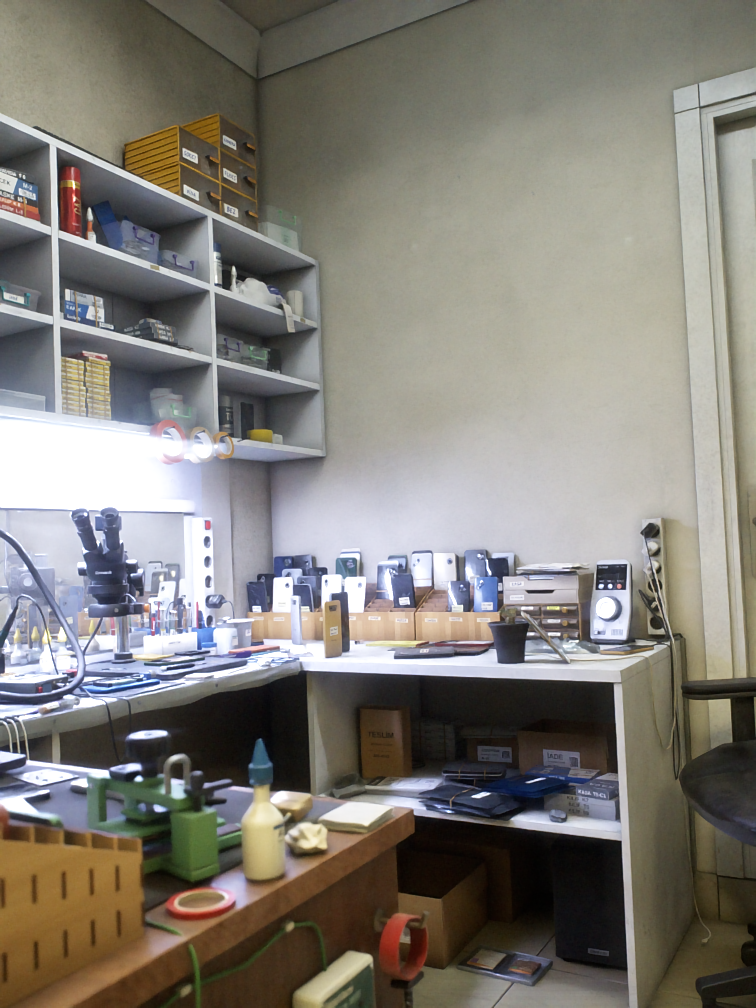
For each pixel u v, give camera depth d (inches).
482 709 108.06
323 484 120.17
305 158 122.67
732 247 96.82
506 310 107.48
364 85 118.13
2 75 89.47
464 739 105.36
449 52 111.94
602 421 101.40
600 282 101.80
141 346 91.39
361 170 118.11
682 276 97.27
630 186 100.28
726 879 93.46
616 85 101.27
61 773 45.19
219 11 116.01
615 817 78.71
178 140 98.63
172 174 98.92
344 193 119.37
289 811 35.72
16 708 67.00
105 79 101.70
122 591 83.48
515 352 106.80
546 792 80.75
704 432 95.27
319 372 119.85
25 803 39.21
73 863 23.83
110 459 98.57
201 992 26.44
